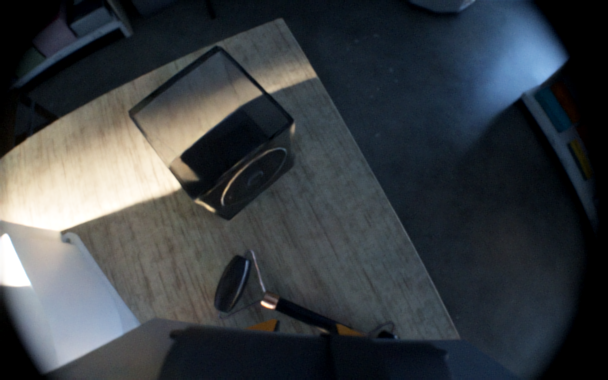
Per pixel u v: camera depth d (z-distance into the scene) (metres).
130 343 0.086
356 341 0.067
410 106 1.299
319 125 0.243
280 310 0.194
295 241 0.220
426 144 1.252
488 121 1.277
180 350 0.062
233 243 0.220
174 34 1.433
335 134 0.241
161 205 0.229
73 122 0.250
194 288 0.213
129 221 0.226
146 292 0.212
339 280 0.212
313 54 1.378
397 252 0.216
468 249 1.136
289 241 0.220
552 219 1.156
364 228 0.221
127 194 0.232
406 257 0.215
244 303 0.210
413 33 1.406
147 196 0.231
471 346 0.098
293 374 0.058
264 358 0.062
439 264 1.125
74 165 0.239
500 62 1.362
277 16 1.444
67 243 0.207
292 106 0.248
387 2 1.462
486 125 1.272
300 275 0.214
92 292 0.190
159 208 0.228
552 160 1.225
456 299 1.089
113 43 1.436
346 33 1.408
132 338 0.090
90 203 0.230
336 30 1.414
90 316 0.173
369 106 1.302
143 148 0.242
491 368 0.078
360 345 0.065
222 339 0.067
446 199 1.190
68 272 0.182
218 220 0.225
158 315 0.208
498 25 1.428
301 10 1.452
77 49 1.346
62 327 0.145
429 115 1.287
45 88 1.383
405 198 1.194
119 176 0.236
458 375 0.076
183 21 1.454
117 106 0.253
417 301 0.207
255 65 0.260
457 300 1.088
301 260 0.216
